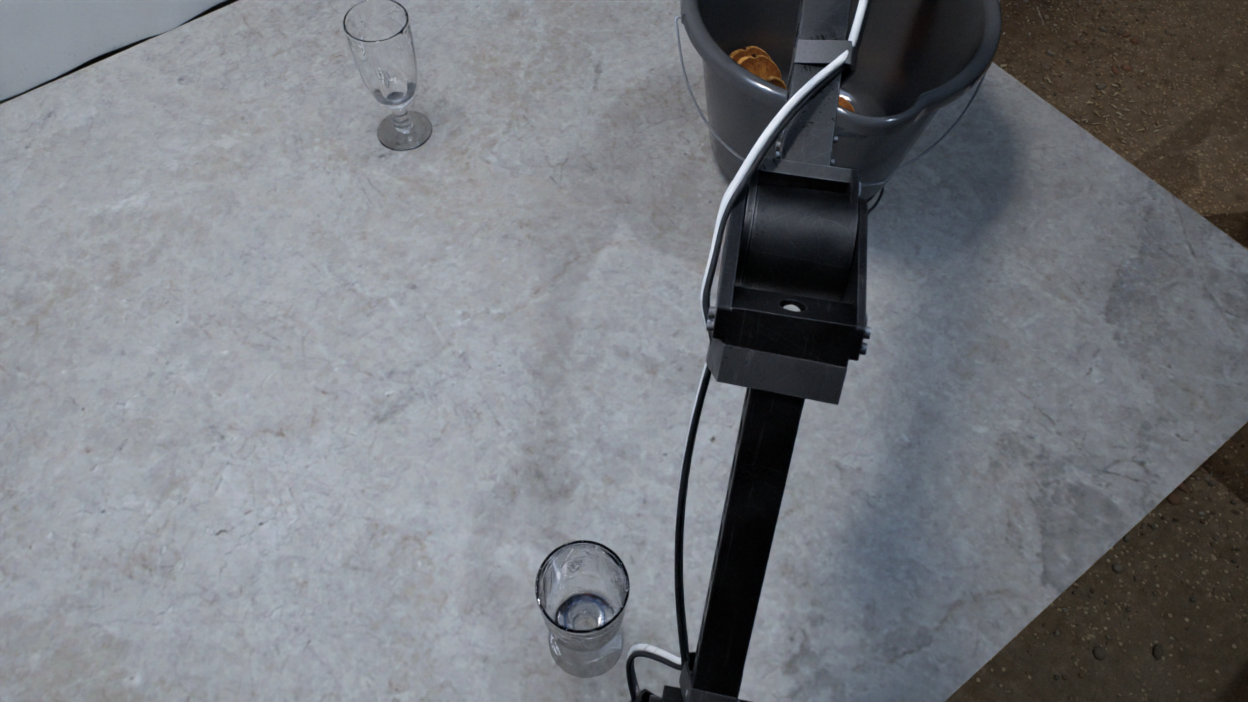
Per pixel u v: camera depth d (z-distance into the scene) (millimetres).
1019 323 1087
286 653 893
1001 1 2642
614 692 876
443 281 1113
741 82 952
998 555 946
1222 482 1903
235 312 1089
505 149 1219
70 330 1075
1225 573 1807
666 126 1241
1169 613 1767
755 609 610
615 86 1278
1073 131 1241
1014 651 1730
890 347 1069
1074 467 995
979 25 1015
